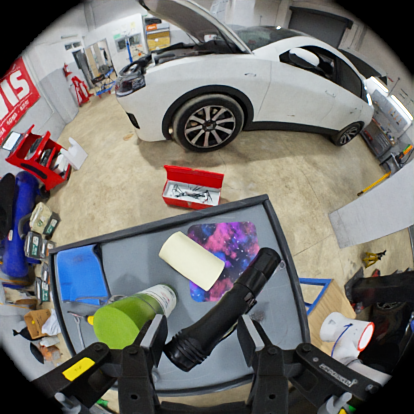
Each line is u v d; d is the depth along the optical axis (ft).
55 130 5.651
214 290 0.920
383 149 6.485
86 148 5.491
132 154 5.236
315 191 4.965
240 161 5.236
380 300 1.816
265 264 0.376
